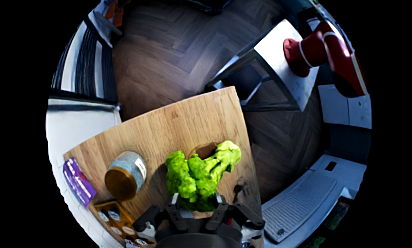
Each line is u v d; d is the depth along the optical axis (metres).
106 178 0.189
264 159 1.467
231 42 1.286
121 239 0.287
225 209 0.145
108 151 0.285
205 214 0.361
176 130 0.327
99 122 0.681
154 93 1.150
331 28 0.152
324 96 1.547
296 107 0.559
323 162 1.662
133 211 0.306
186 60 1.195
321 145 1.806
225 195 0.371
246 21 1.314
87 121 0.524
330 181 1.083
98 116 0.681
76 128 0.394
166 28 1.113
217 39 1.249
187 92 1.220
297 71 0.511
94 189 0.264
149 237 0.092
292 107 0.586
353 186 0.581
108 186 0.190
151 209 0.137
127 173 0.206
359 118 0.805
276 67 0.491
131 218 0.298
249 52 0.506
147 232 0.097
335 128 1.481
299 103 0.534
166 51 1.142
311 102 1.646
